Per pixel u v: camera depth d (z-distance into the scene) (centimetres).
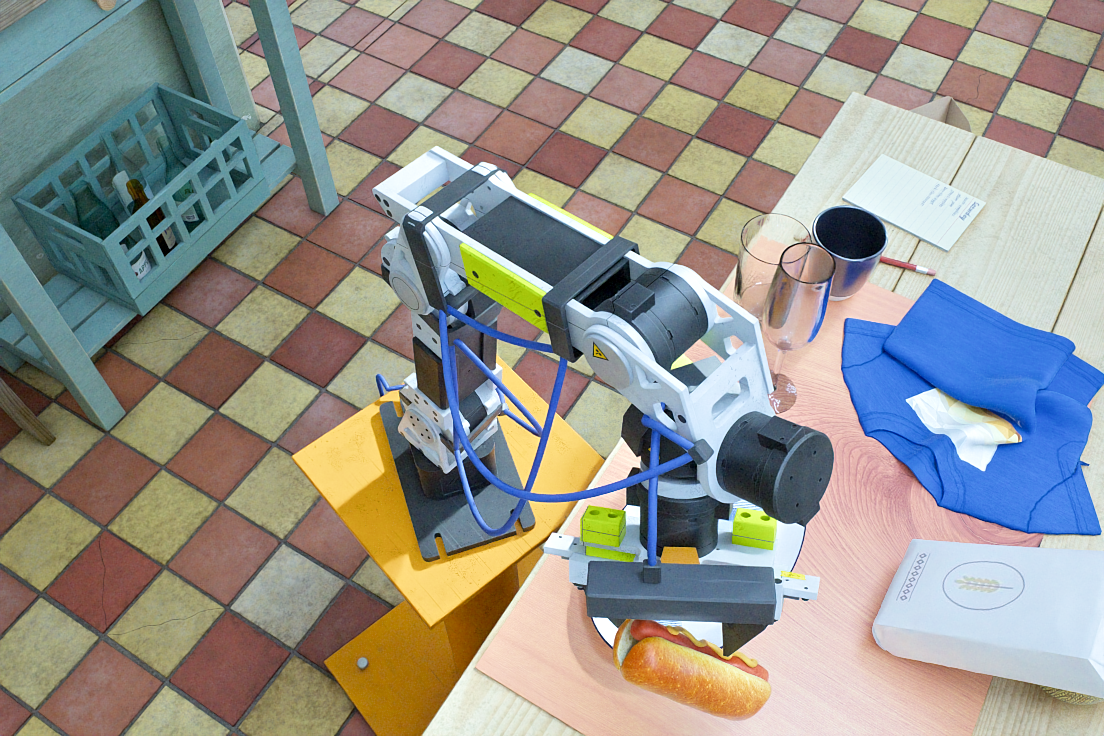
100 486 195.5
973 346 114.3
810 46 271.8
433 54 272.1
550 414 69.5
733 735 90.0
